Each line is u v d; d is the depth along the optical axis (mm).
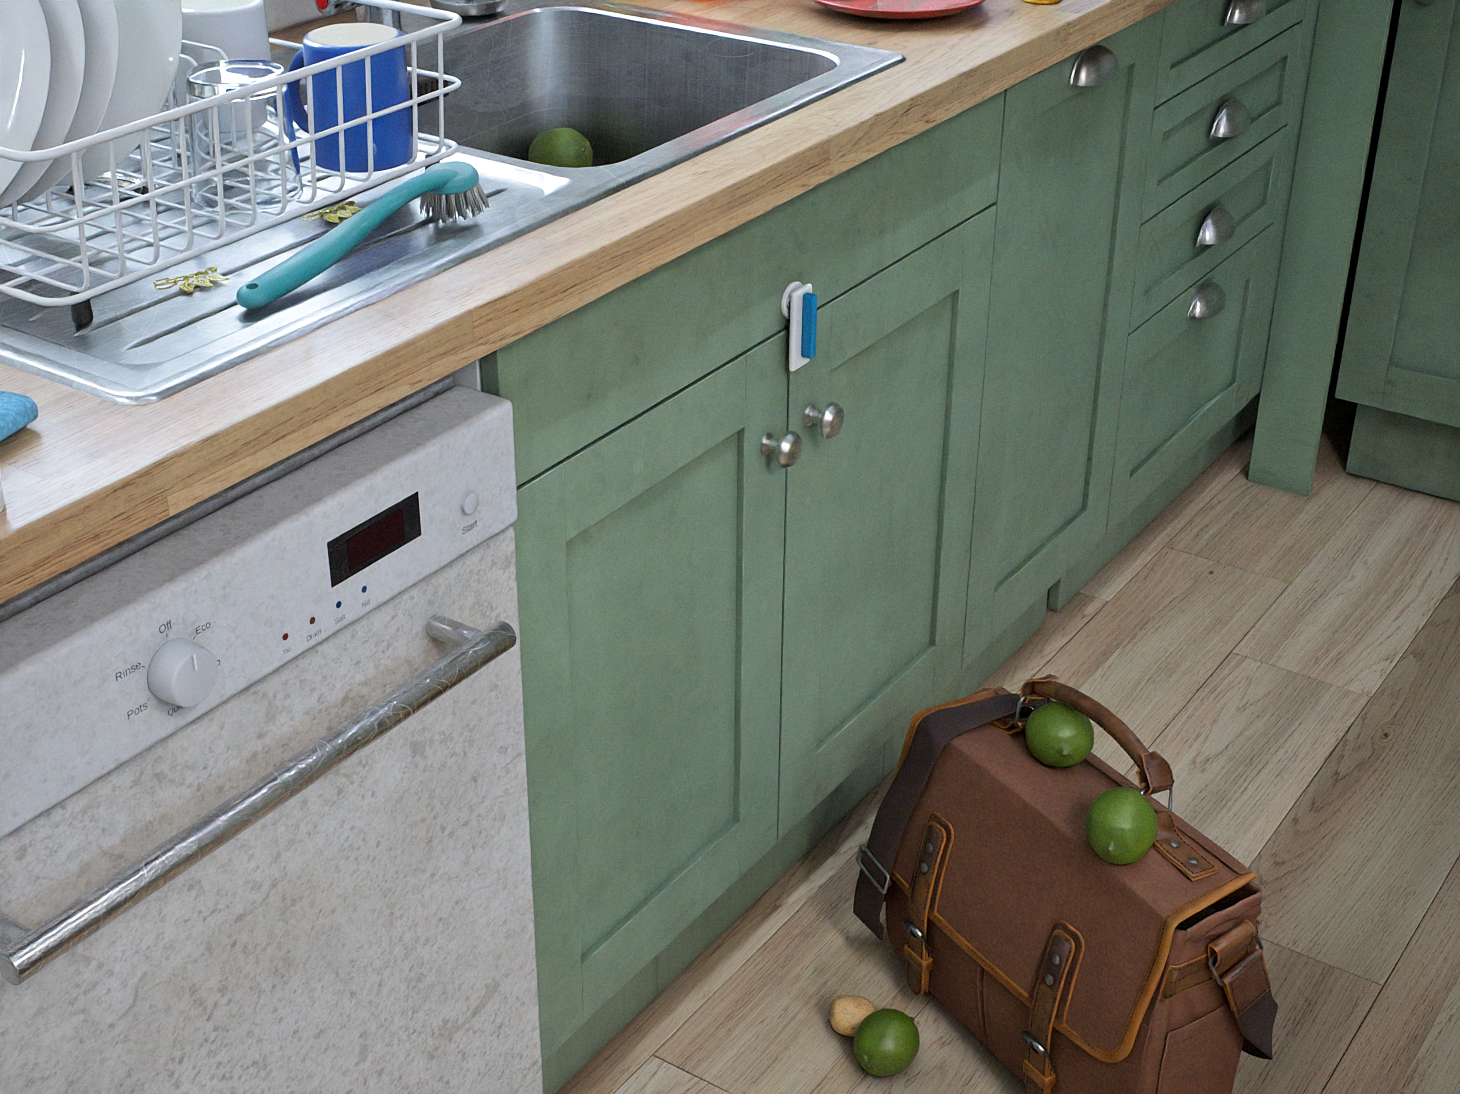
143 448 1162
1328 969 2133
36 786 1169
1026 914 1872
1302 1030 2051
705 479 1760
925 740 1973
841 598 2055
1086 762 1930
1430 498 3074
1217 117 2549
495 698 1545
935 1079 1989
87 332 1320
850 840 2326
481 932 1622
